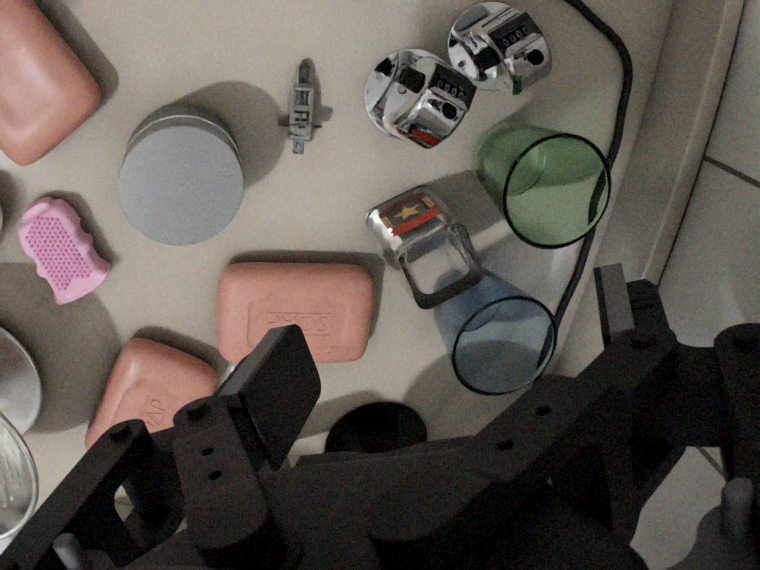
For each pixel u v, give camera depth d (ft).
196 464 0.385
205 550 0.296
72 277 1.237
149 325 1.390
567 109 1.398
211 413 0.480
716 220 1.272
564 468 0.366
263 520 0.304
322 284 1.348
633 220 1.450
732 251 1.222
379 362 1.556
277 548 0.309
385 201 1.396
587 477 0.355
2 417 1.050
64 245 1.213
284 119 1.278
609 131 1.442
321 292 1.350
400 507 0.286
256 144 1.286
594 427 0.330
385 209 1.365
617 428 0.345
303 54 1.233
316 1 1.194
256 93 1.244
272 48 1.215
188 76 1.200
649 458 0.392
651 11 1.339
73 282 1.248
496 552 0.281
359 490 0.354
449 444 0.374
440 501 0.282
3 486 1.200
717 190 1.273
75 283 1.249
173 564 0.334
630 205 1.464
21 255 1.261
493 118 1.371
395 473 0.358
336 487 0.362
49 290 1.306
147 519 0.492
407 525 0.274
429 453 0.367
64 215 1.194
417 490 0.293
